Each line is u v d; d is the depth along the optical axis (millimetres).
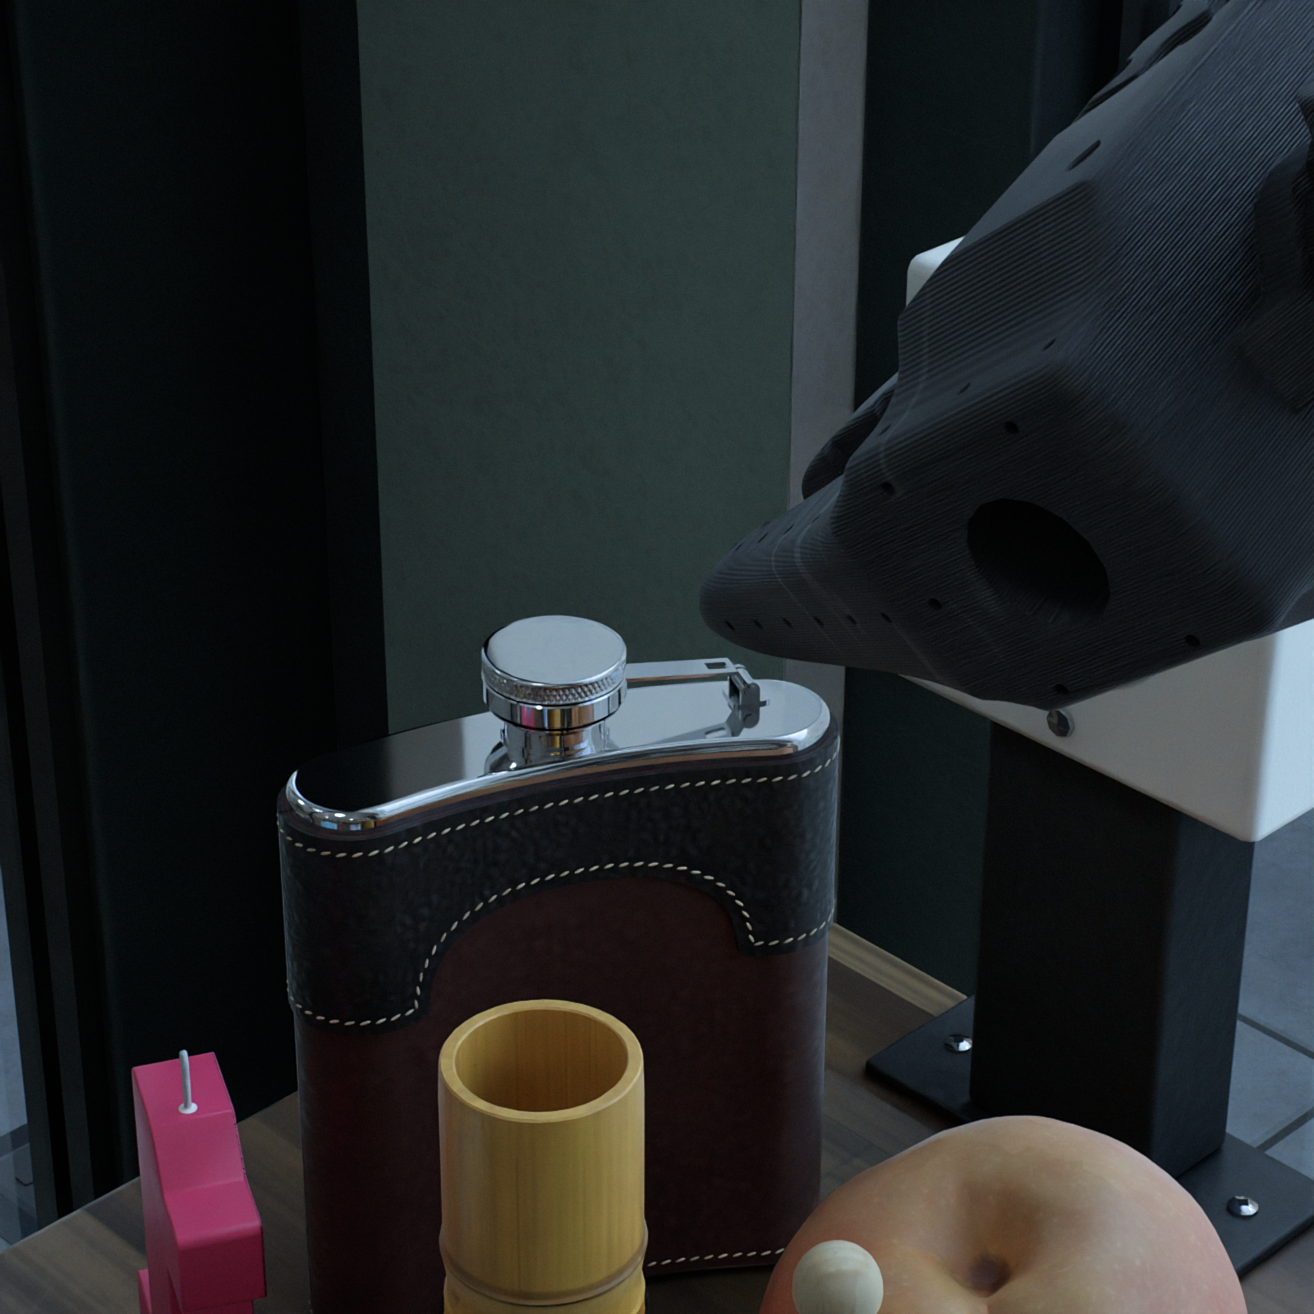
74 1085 952
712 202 754
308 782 544
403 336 857
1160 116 299
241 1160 517
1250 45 306
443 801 542
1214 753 562
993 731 609
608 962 570
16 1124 2191
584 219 789
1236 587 290
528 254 808
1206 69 303
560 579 843
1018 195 311
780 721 562
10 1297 604
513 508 848
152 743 911
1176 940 597
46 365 844
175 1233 505
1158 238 294
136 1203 627
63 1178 985
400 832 538
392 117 829
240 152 860
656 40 749
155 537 886
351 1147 566
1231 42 306
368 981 549
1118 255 292
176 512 888
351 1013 552
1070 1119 630
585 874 559
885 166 739
